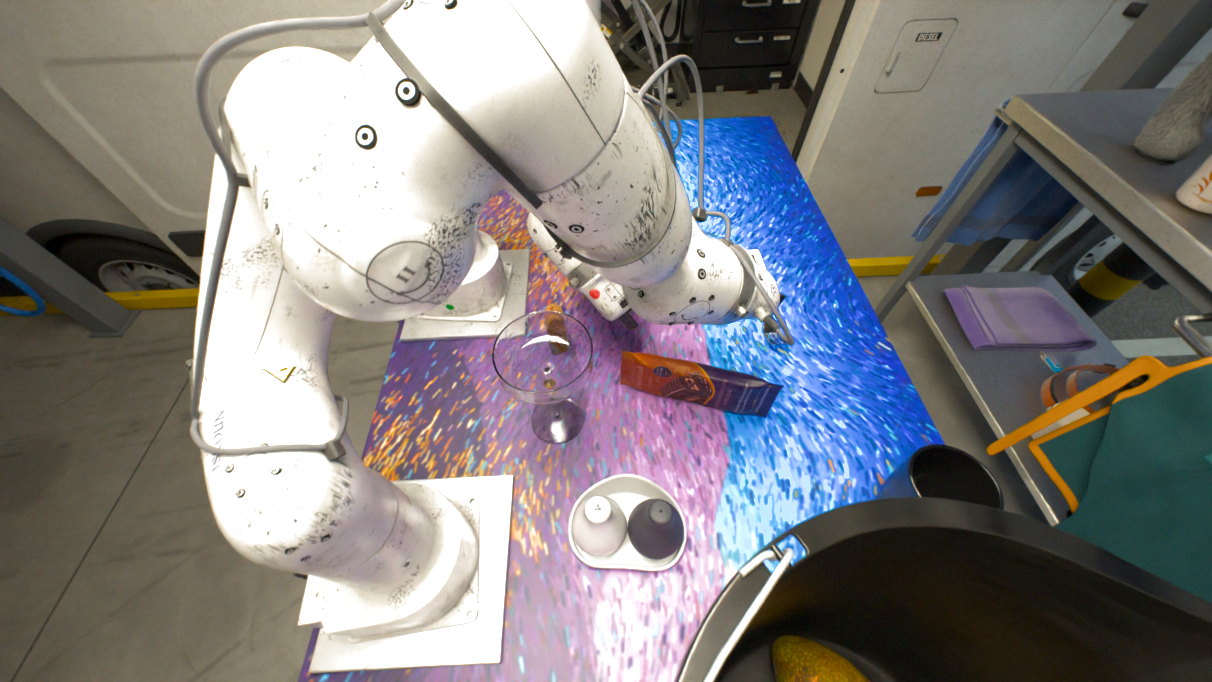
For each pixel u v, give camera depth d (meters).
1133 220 0.723
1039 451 0.856
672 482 0.538
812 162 1.620
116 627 1.087
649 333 0.672
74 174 1.527
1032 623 0.282
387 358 1.540
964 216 1.106
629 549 0.491
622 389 0.616
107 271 1.927
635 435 0.575
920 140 1.550
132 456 1.349
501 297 0.697
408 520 0.365
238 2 1.068
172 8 1.072
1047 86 1.417
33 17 1.075
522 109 0.161
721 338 0.663
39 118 1.264
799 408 0.592
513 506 0.526
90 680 1.026
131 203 1.497
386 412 0.603
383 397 0.617
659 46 2.816
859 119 1.480
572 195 0.207
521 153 0.176
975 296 1.203
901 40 1.295
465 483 0.534
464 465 0.557
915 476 0.498
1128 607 0.241
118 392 1.484
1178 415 0.628
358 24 0.165
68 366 1.552
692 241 0.346
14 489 1.297
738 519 0.511
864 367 0.627
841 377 0.619
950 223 1.122
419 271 0.178
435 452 0.568
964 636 0.326
